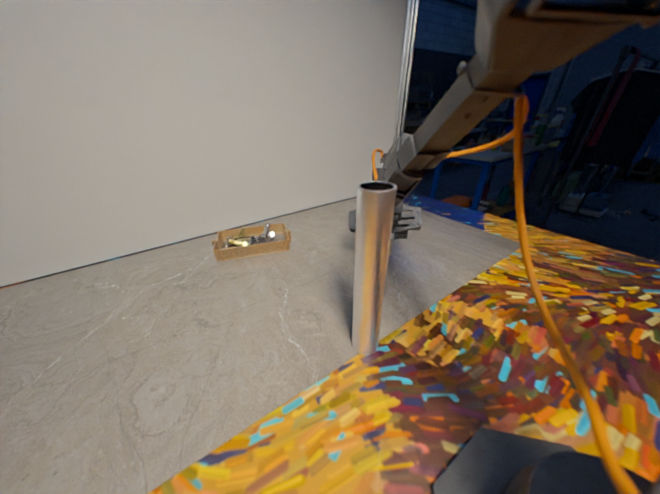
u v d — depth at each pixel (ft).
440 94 29.298
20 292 1.672
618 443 0.822
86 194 1.796
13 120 1.478
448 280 1.626
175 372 1.105
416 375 1.057
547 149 10.420
